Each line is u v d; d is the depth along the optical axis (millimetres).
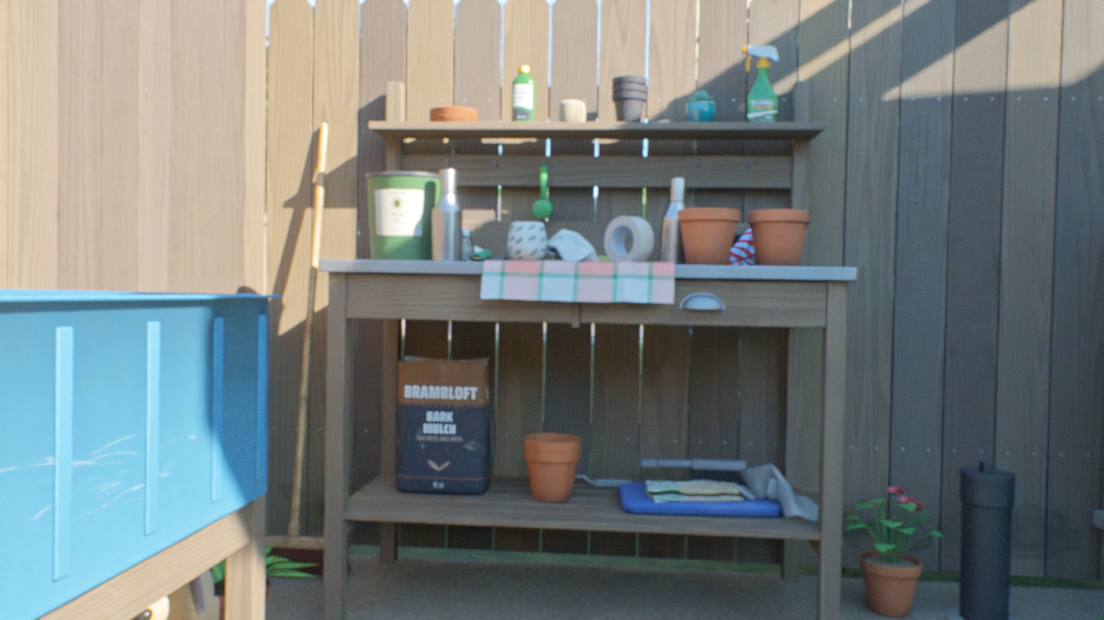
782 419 2633
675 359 2658
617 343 2672
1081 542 2566
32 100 1691
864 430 2613
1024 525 2579
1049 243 2557
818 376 2622
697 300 2074
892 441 2607
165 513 1061
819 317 2072
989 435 2582
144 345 1007
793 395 2565
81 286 1850
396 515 2180
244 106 2600
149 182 2100
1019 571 2583
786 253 2139
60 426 856
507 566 2667
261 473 1325
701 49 2632
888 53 2585
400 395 2410
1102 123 2538
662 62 2643
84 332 897
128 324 974
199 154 2338
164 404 1053
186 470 1109
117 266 1977
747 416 2642
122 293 1397
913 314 2594
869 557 2393
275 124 2752
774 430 2636
